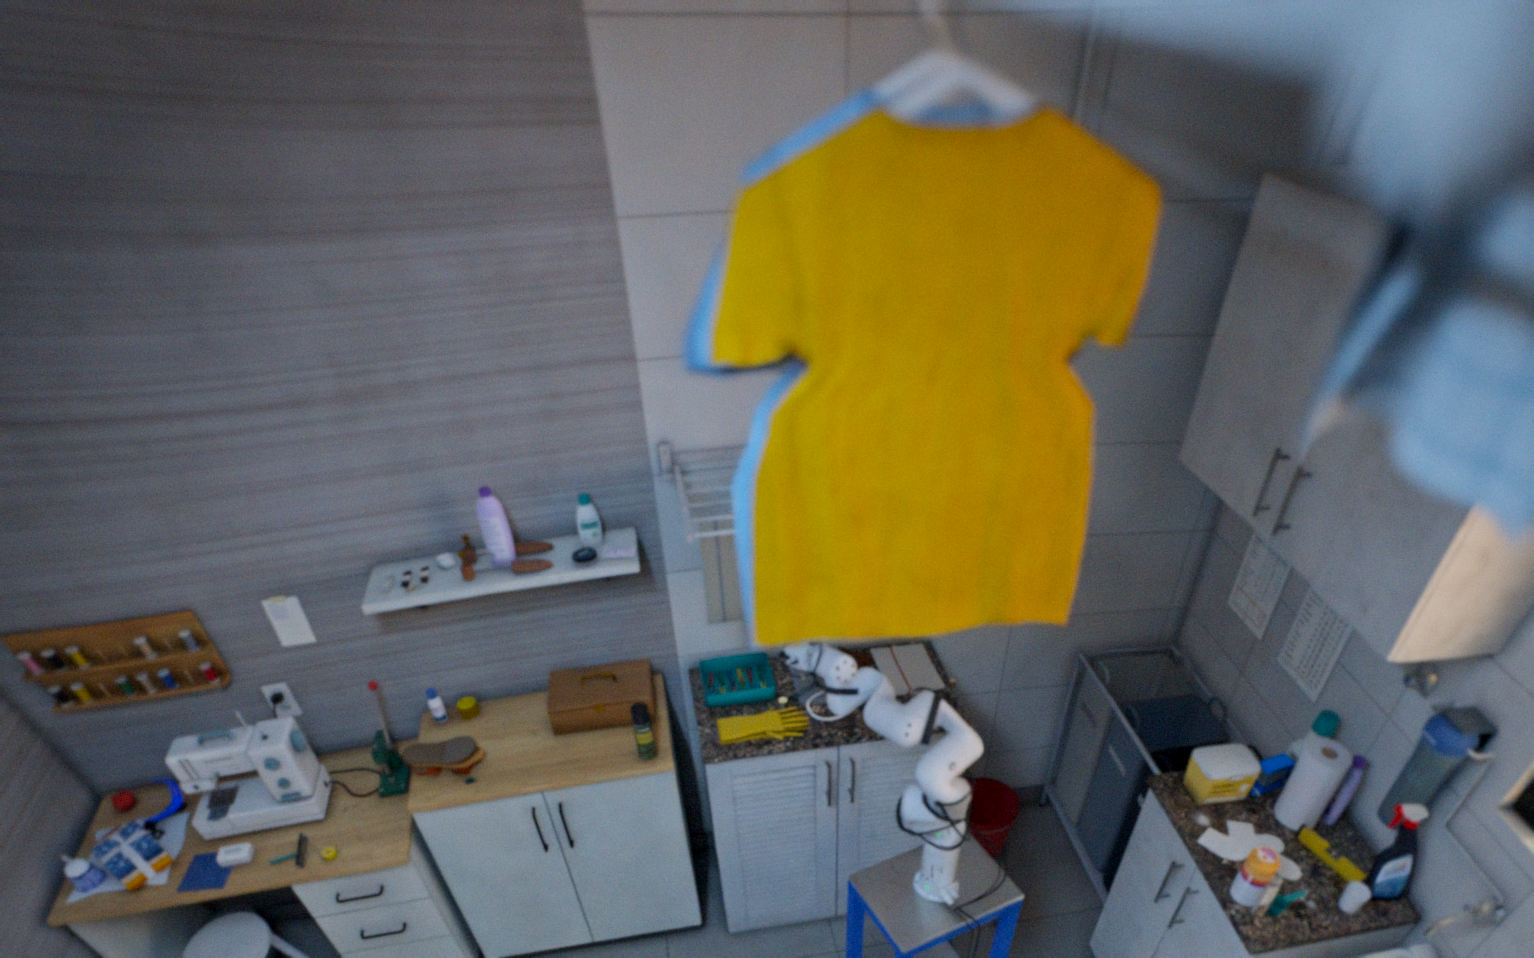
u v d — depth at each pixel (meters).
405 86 1.506
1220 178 1.884
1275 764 2.289
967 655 2.927
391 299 1.750
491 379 1.925
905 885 2.437
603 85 1.557
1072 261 0.866
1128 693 3.149
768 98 1.620
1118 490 2.515
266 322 1.731
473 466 2.079
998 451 1.031
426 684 2.557
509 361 1.903
